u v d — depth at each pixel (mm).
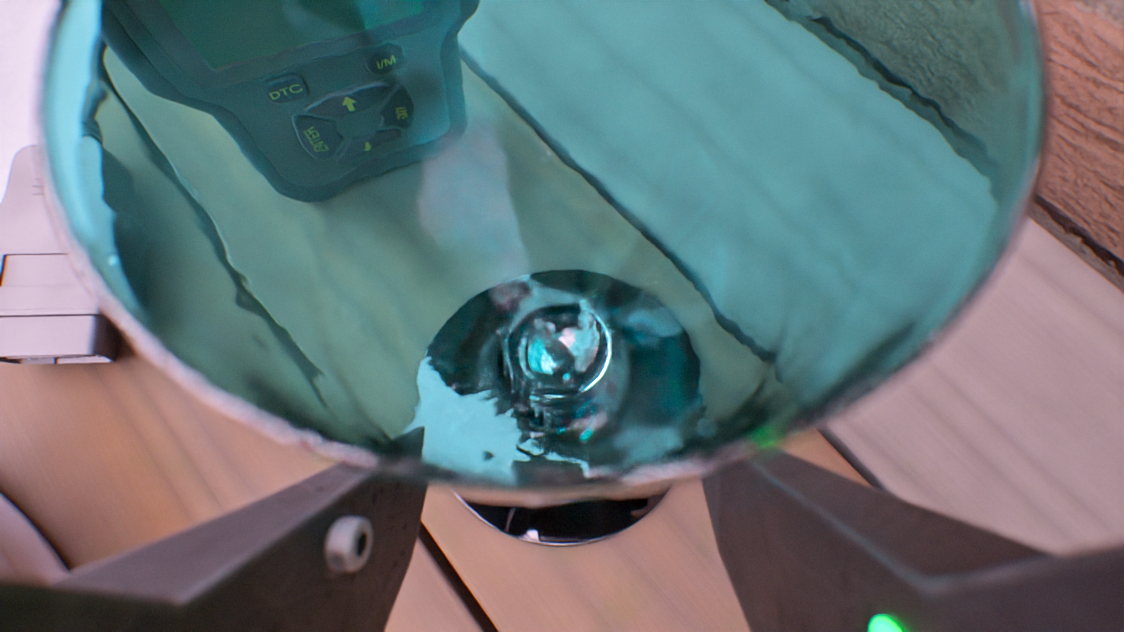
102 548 173
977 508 175
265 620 60
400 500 90
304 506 70
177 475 180
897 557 53
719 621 165
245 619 57
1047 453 181
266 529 63
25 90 229
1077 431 183
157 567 56
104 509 176
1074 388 188
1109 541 172
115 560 57
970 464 180
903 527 59
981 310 197
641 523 174
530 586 169
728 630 165
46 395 188
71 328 178
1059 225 221
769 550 76
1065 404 186
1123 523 174
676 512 175
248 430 184
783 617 74
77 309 177
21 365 192
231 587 55
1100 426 184
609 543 173
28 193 184
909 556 53
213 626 53
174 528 174
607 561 171
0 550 155
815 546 65
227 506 177
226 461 181
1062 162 207
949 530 58
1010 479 178
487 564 171
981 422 184
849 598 59
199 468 180
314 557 68
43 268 179
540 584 169
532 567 170
